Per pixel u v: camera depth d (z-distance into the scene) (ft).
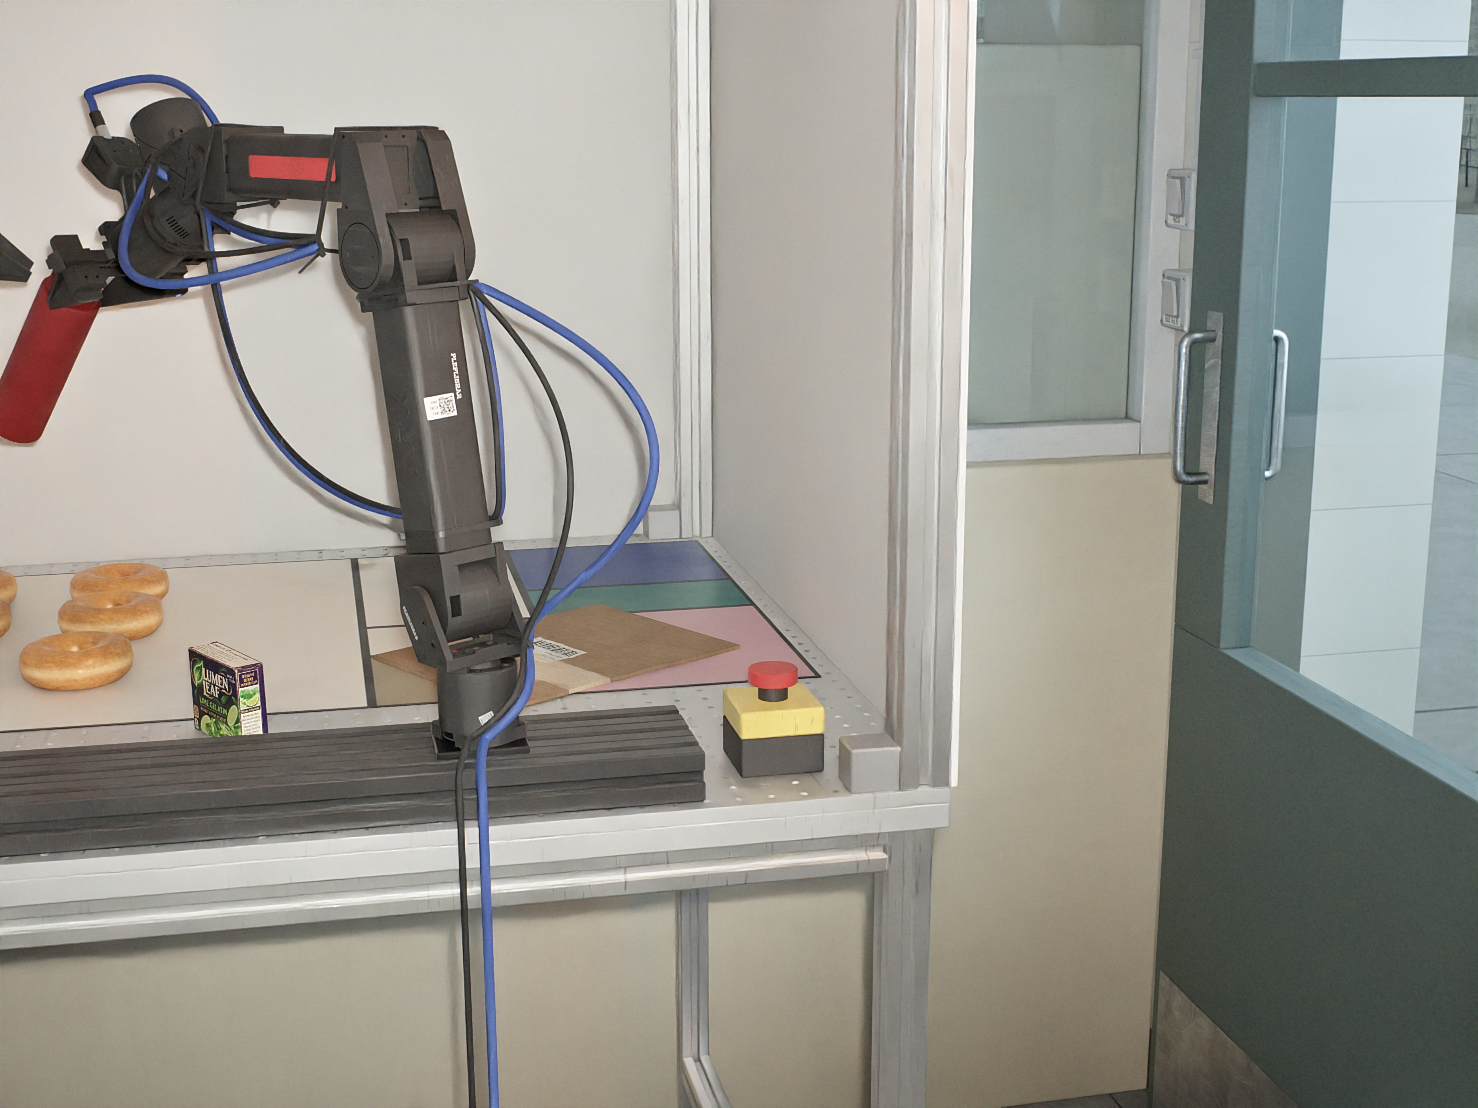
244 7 6.933
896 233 4.624
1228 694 7.830
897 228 4.614
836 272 5.653
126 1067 8.050
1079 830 8.833
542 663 5.876
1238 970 7.870
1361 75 6.633
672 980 8.535
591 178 7.346
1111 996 9.078
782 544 6.498
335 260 7.207
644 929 8.448
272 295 7.186
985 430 8.407
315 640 6.189
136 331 7.108
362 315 7.275
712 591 6.791
